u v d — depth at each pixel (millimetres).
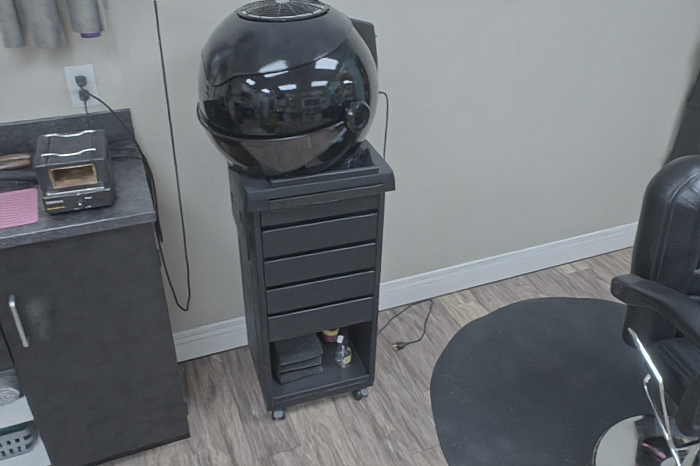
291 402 1995
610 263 2863
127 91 1705
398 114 2092
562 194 2622
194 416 2047
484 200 2459
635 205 2857
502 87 2206
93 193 1396
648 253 1556
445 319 2497
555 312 2537
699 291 1625
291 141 1433
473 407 2098
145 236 1473
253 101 1391
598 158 2595
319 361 2050
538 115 2340
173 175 1885
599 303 2595
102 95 1685
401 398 2136
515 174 2452
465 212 2452
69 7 1467
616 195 2766
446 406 2099
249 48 1381
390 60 1975
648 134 2640
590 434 2014
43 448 1788
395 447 1963
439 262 2540
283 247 1662
